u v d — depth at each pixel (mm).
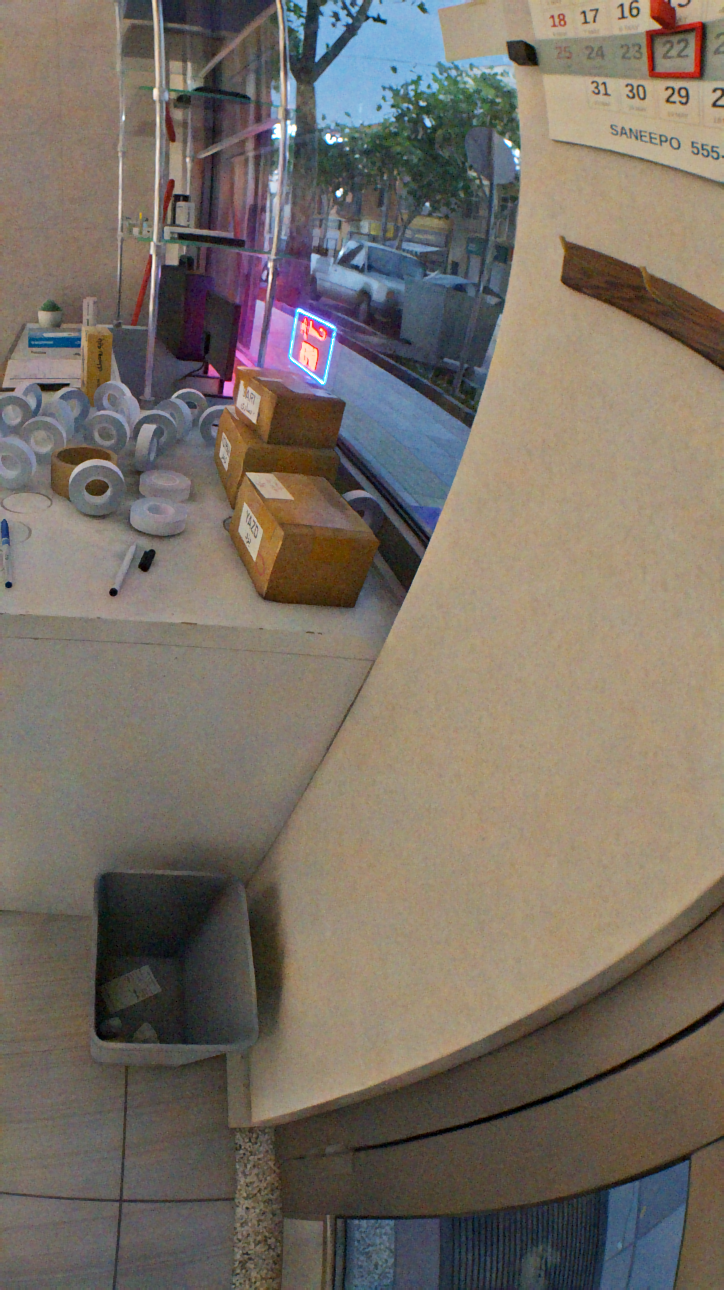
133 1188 751
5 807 845
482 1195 303
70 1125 832
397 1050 427
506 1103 320
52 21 1102
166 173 1542
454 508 406
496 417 329
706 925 170
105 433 953
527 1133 285
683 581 173
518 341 278
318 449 663
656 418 167
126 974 1008
